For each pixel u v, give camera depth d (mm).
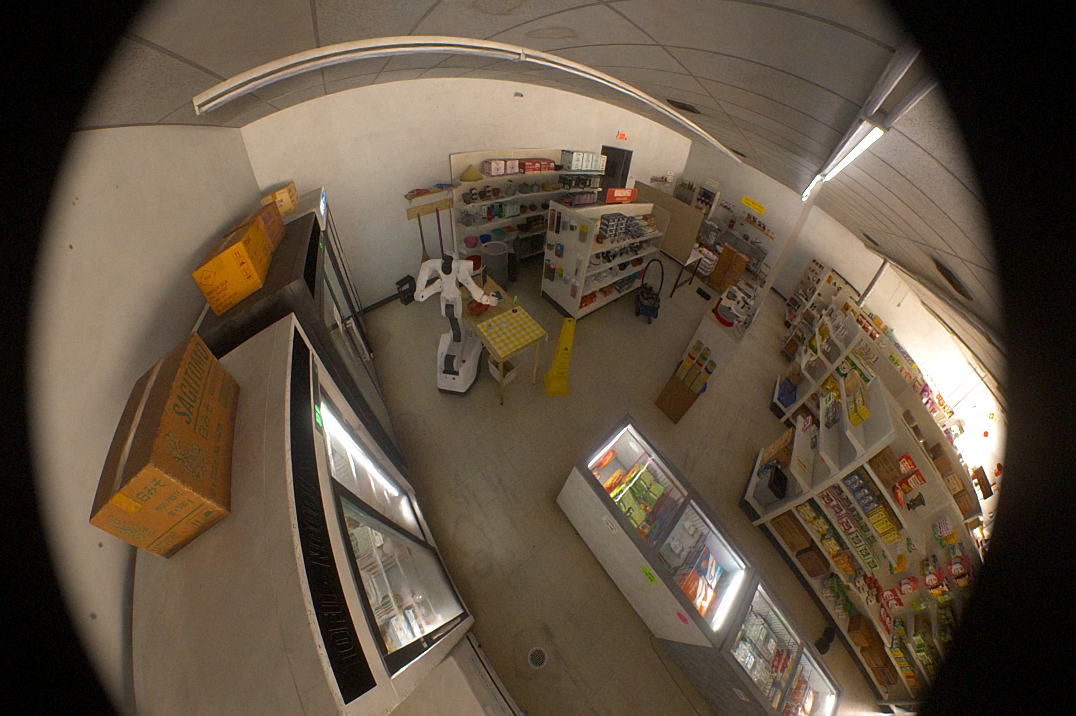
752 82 693
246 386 543
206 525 285
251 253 750
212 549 273
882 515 701
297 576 306
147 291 397
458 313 2556
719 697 912
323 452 663
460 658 1009
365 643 370
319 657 236
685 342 3836
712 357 2961
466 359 2840
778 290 5872
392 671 389
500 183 3981
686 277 5391
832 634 937
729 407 3035
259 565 294
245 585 262
